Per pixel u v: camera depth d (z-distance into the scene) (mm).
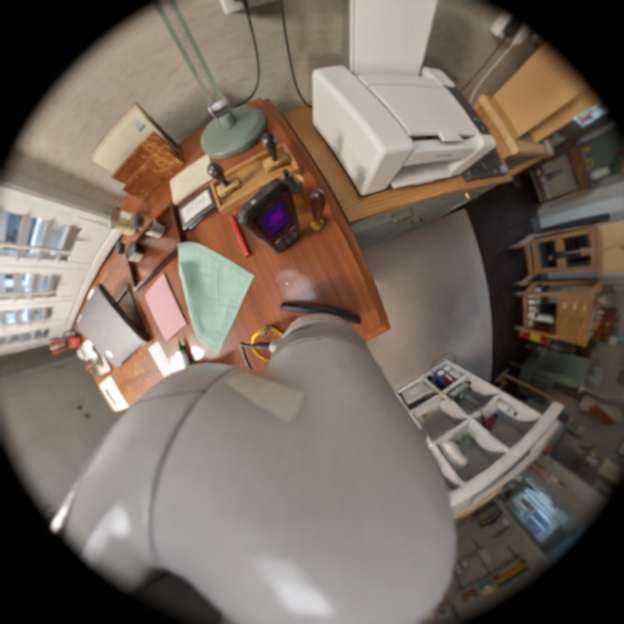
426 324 1085
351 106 132
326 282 237
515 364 1138
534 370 879
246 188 203
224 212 208
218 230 219
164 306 231
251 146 192
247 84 142
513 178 832
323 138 250
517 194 899
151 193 192
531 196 877
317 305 202
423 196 288
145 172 146
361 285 239
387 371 1135
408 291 1042
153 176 165
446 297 1056
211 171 142
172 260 222
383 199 290
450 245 991
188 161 189
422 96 120
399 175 245
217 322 241
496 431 503
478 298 1067
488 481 255
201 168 194
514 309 1110
